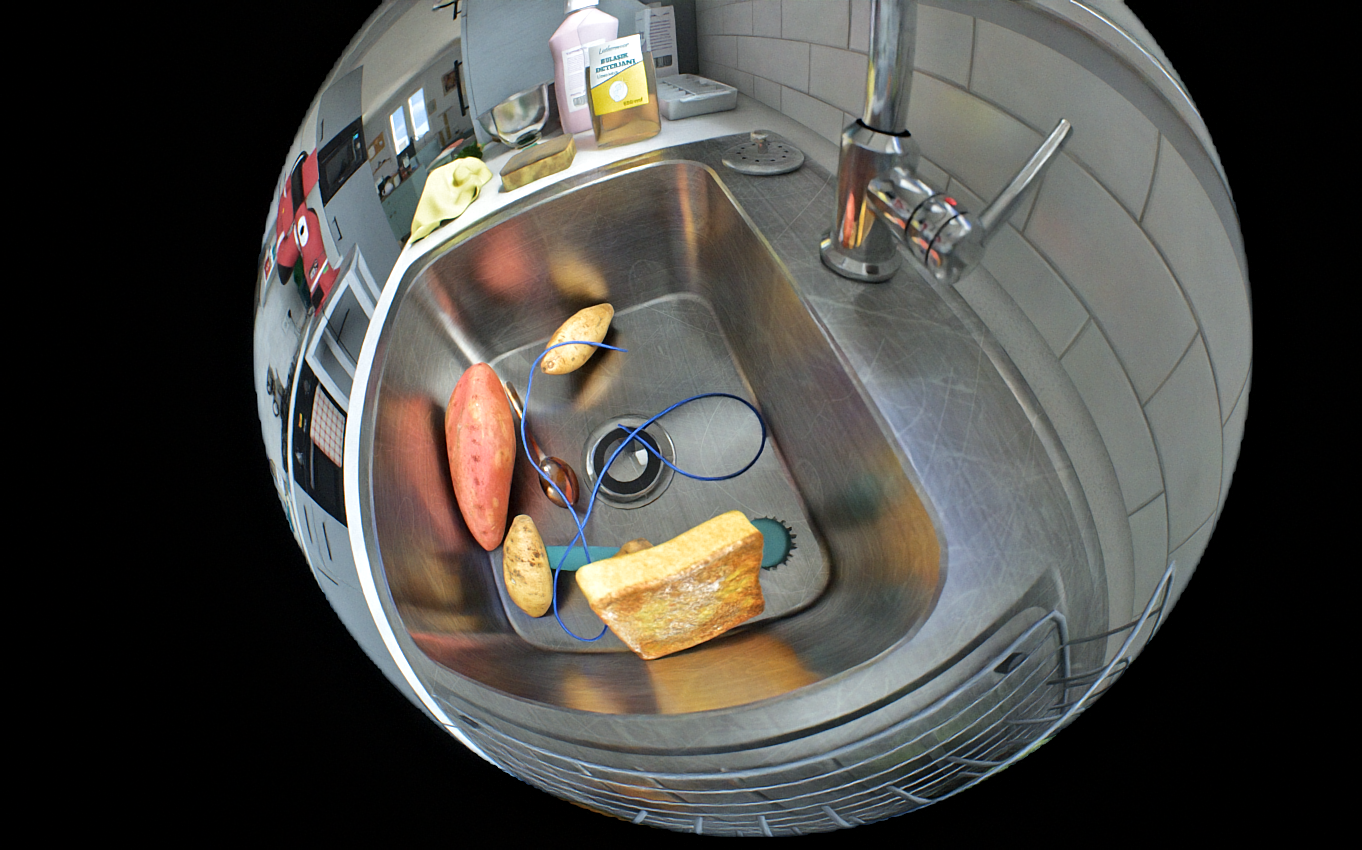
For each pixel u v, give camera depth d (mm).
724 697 82
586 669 127
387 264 1071
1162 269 61
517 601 170
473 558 195
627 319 418
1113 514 89
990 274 215
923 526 128
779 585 240
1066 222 133
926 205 133
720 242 325
